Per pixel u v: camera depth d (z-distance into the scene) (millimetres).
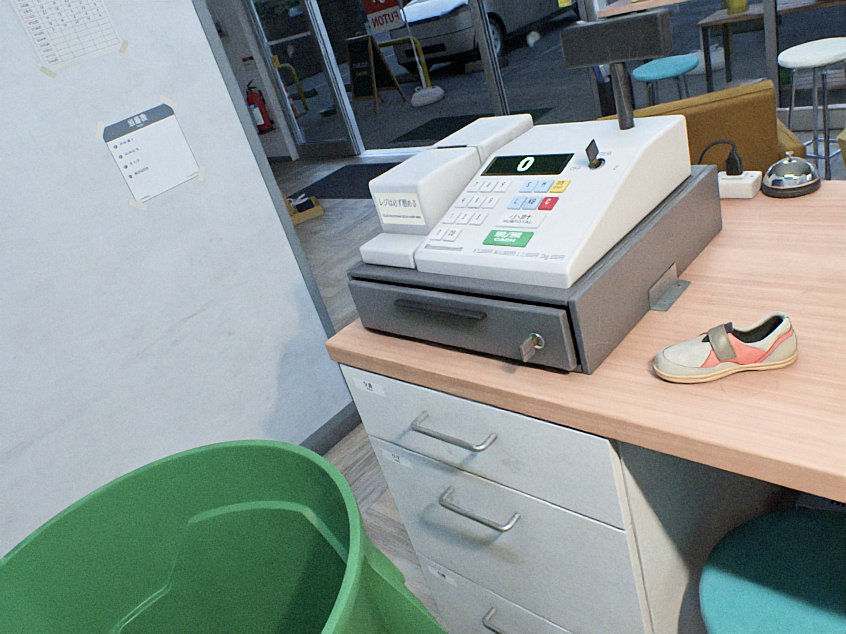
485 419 906
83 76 1671
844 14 5837
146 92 1785
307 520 1124
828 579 866
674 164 942
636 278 862
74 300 1724
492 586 1152
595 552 898
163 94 1818
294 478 1106
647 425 712
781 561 907
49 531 1076
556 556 967
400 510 1238
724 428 675
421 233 1004
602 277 801
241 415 2122
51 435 1725
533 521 959
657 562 908
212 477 1163
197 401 2007
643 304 885
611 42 899
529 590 1073
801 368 719
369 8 7430
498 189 958
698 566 1023
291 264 2183
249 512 1173
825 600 843
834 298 809
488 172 1009
